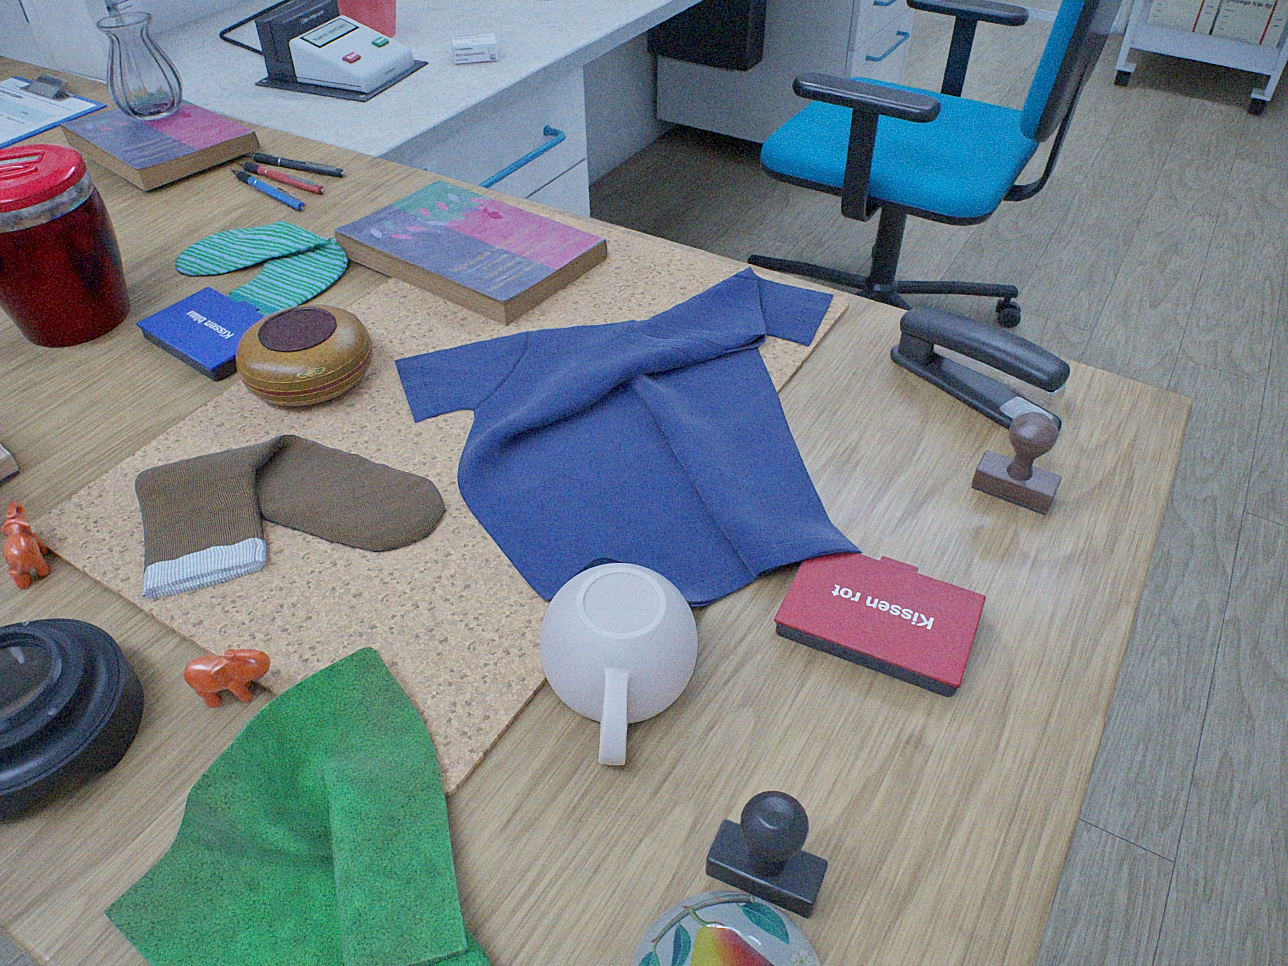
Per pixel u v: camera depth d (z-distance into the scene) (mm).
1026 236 2431
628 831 483
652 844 478
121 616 586
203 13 1469
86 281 770
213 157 1041
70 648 511
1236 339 2094
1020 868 467
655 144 2841
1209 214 2529
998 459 660
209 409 729
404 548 622
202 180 1033
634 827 485
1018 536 633
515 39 1359
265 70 1282
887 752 516
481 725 524
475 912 453
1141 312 2172
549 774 507
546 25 1405
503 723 525
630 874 467
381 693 526
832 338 802
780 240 2412
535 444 693
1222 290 2245
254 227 945
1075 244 2402
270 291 849
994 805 492
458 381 749
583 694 506
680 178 2672
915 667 537
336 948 436
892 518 646
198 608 585
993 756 513
